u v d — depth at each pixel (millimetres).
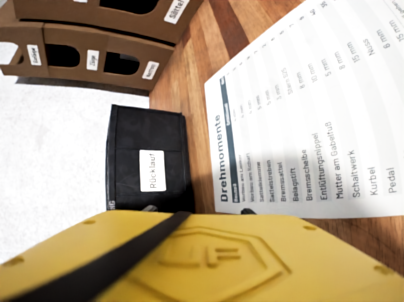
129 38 384
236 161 223
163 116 324
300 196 145
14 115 385
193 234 55
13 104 389
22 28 242
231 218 72
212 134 272
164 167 299
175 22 368
